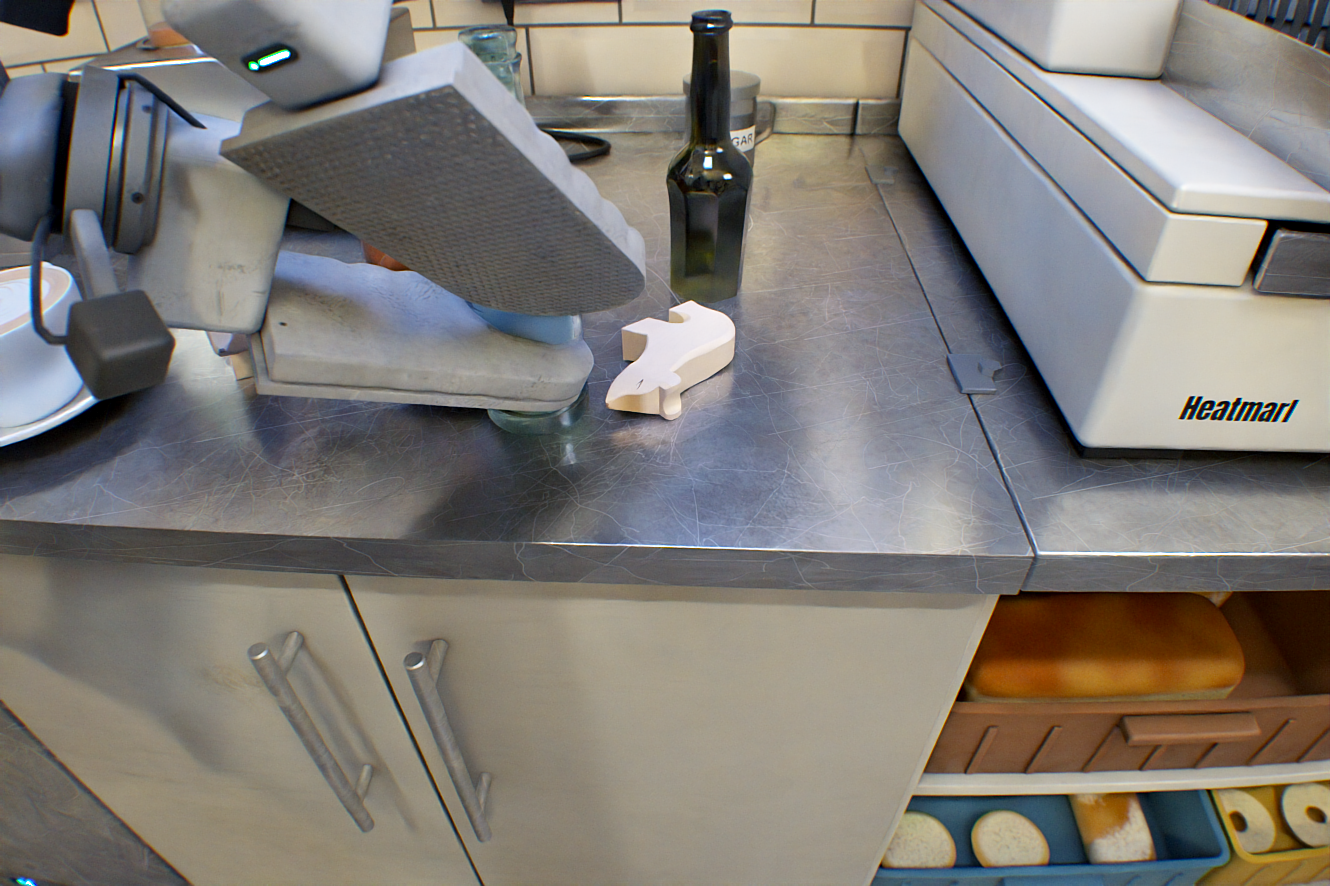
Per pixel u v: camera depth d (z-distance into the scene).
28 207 0.233
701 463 0.428
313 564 0.402
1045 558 0.375
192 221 0.278
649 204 0.711
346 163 0.251
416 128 0.231
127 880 0.842
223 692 0.531
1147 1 0.422
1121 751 0.656
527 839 0.657
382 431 0.453
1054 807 0.997
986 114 0.557
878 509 0.399
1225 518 0.389
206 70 0.581
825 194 0.726
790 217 0.685
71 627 0.494
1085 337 0.406
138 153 0.248
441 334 0.370
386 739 0.557
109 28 0.821
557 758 0.560
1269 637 0.784
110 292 0.230
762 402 0.472
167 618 0.477
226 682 0.522
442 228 0.296
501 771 0.578
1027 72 0.477
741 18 0.806
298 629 0.474
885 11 0.791
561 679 0.494
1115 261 0.375
